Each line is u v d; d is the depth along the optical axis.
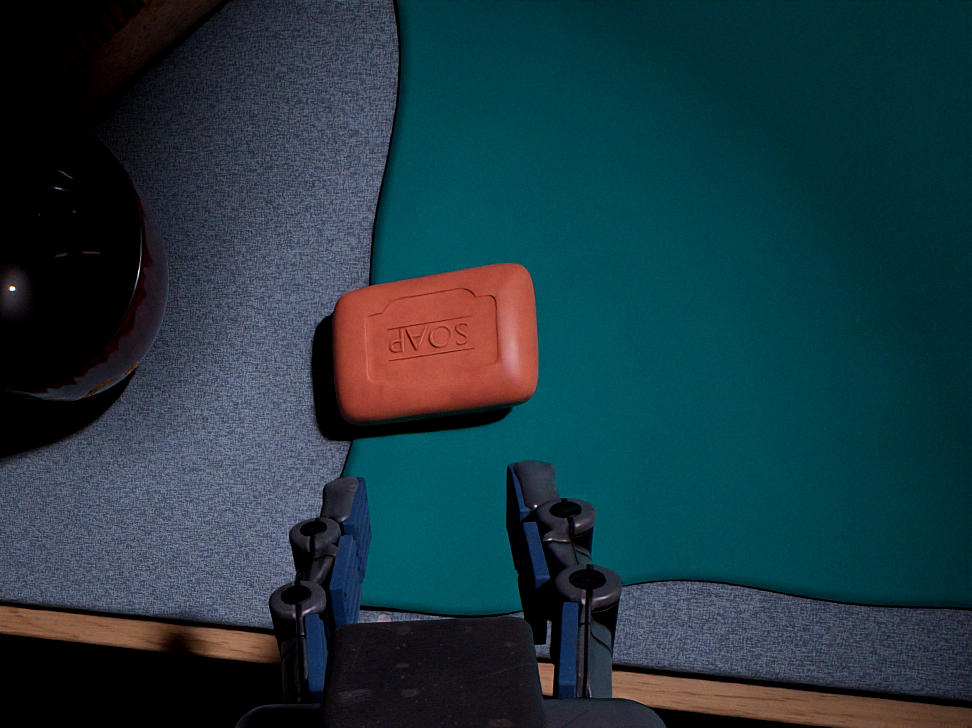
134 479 0.413
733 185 0.337
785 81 0.329
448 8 0.355
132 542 0.417
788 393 0.339
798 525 0.343
